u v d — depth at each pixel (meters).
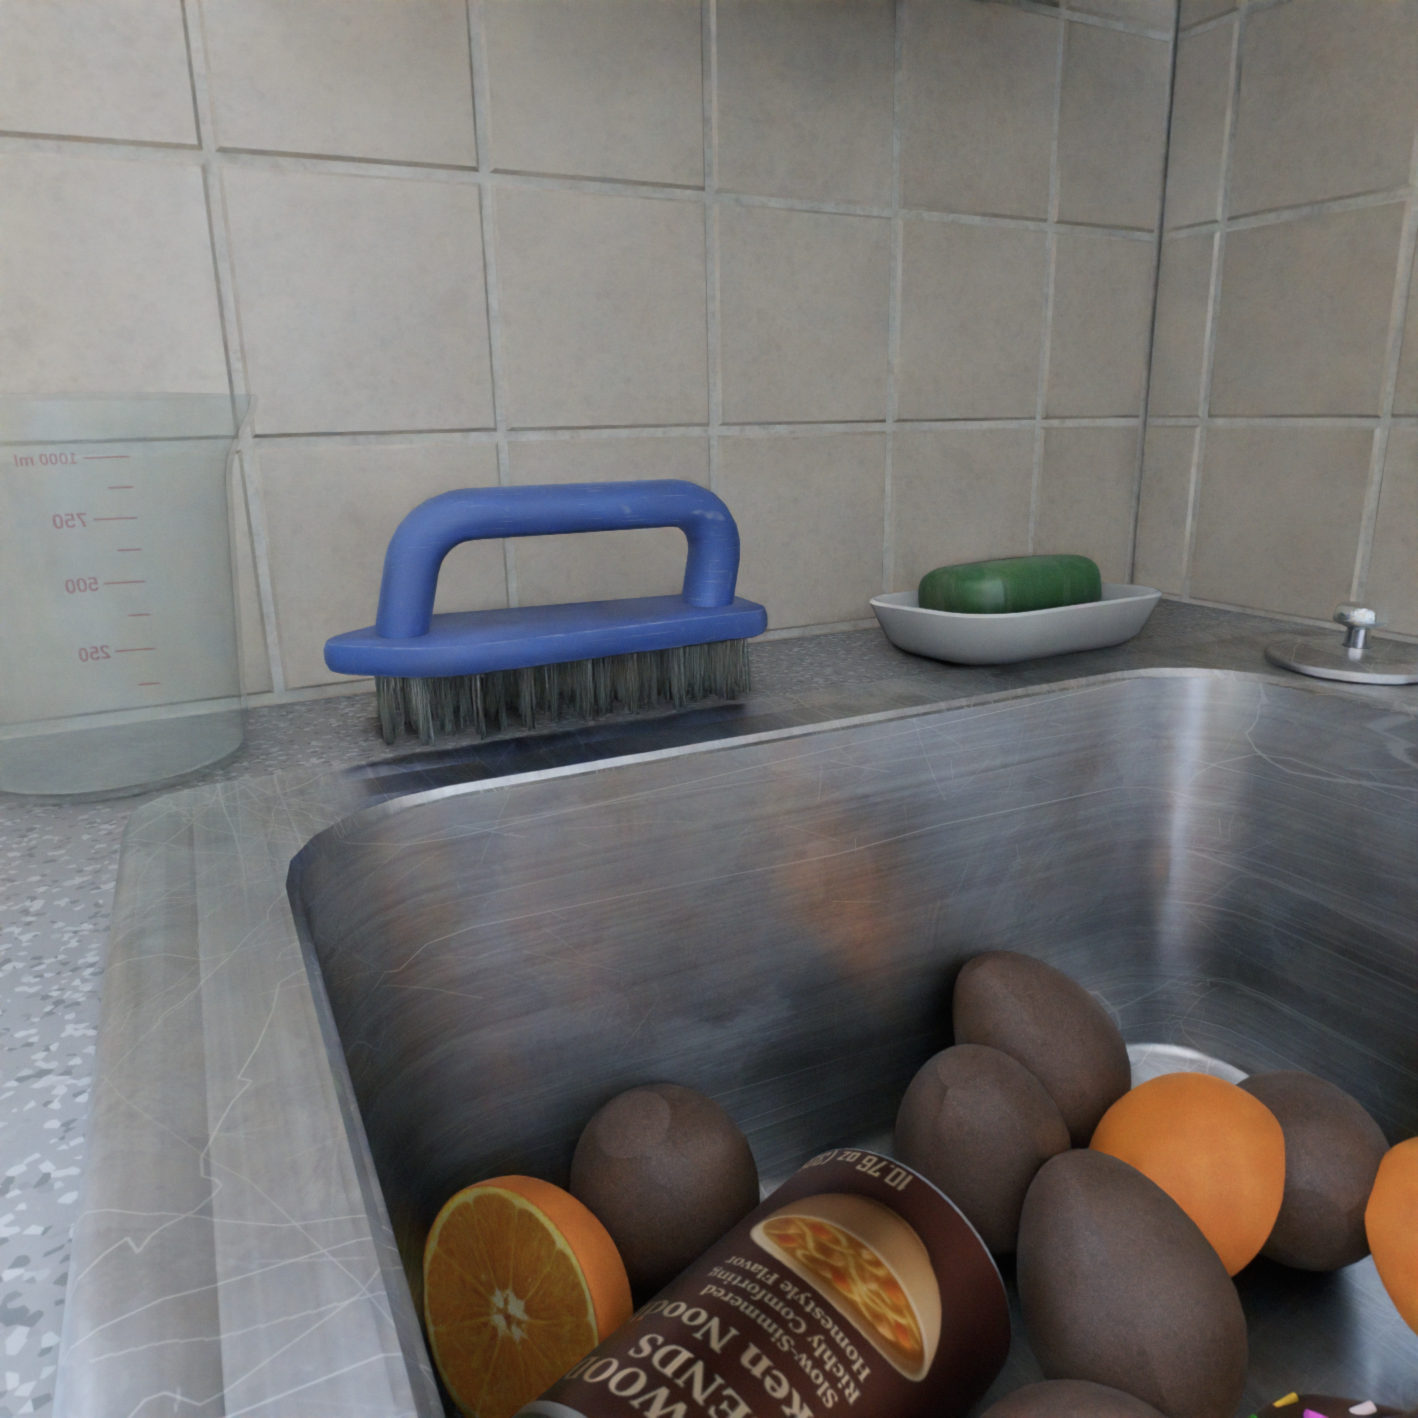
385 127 0.385
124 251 0.357
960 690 0.400
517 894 0.318
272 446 0.395
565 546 0.456
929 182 0.496
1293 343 0.510
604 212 0.429
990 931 0.413
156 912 0.225
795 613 0.519
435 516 0.344
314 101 0.372
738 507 0.491
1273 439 0.527
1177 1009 0.452
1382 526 0.484
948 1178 0.321
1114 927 0.445
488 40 0.394
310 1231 0.137
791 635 0.523
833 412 0.502
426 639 0.346
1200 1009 0.448
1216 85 0.525
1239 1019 0.437
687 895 0.346
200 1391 0.113
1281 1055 0.422
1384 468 0.479
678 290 0.452
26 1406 0.115
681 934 0.348
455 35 0.388
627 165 0.429
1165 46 0.541
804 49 0.452
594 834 0.327
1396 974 0.377
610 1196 0.299
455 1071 0.317
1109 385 0.578
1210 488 0.564
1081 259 0.549
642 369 0.453
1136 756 0.432
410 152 0.391
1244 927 0.431
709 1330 0.234
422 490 0.423
